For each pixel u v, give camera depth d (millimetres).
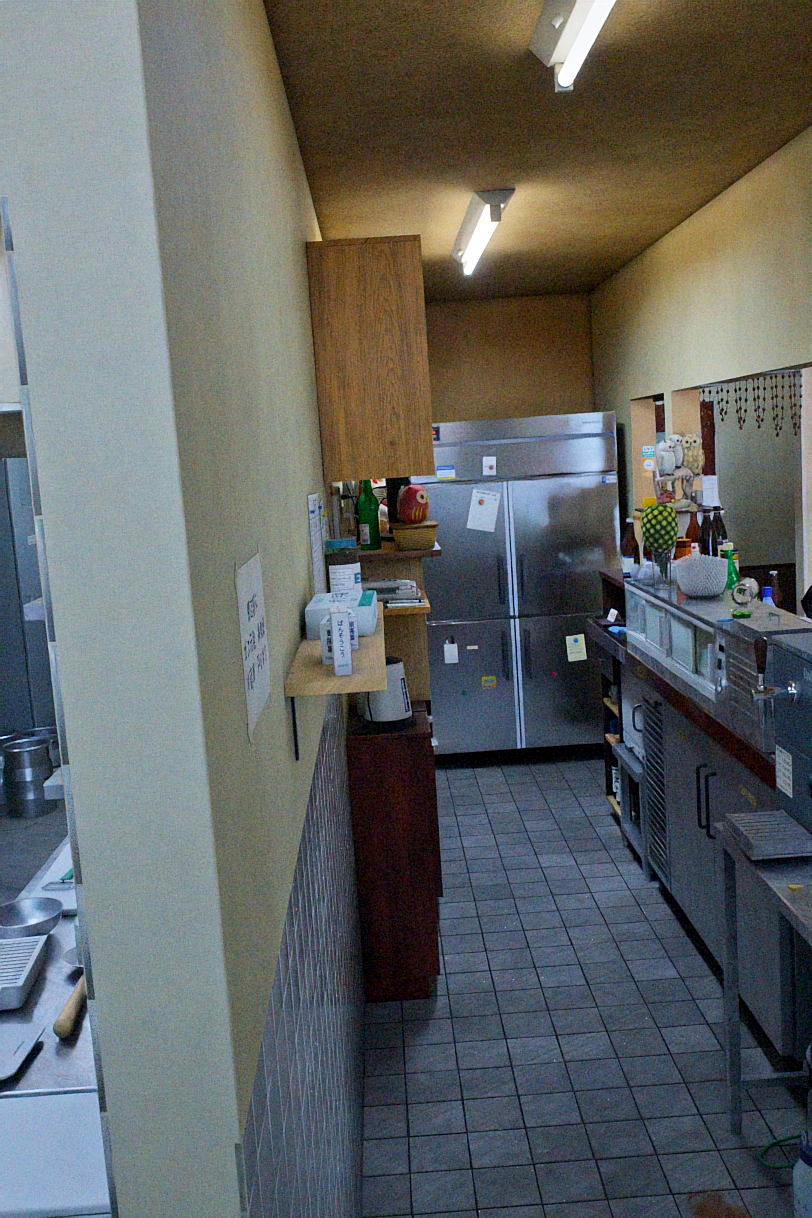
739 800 3290
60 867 2707
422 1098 3194
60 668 937
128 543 924
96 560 925
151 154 887
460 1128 3042
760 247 3946
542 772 6276
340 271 3304
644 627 4278
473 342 6996
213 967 974
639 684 4604
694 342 4821
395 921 3728
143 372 907
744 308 4156
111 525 922
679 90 2998
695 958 3933
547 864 4901
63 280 896
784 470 8314
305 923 1763
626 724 4916
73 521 921
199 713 944
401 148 3385
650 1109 3070
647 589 4173
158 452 915
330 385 3347
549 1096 3163
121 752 947
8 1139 1603
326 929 2208
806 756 2591
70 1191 1478
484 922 4348
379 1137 3025
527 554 6222
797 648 2595
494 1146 2954
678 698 3765
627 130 3355
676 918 4269
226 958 980
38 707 6637
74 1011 1954
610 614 5292
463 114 3082
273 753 1470
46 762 6105
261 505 1535
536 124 3227
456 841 5267
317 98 2861
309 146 3296
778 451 8295
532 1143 2955
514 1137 2987
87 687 939
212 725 991
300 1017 1584
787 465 8310
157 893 964
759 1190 2715
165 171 946
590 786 5965
